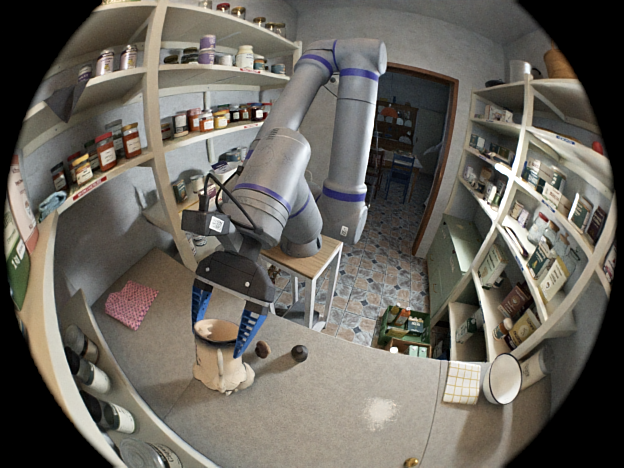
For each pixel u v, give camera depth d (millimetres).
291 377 444
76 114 223
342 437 289
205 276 253
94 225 477
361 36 1190
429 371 424
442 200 1762
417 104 4297
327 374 455
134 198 678
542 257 372
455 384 353
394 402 362
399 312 1472
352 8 1002
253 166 278
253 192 259
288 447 263
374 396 388
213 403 339
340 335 1422
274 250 887
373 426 308
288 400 384
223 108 1048
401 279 1921
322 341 547
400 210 3200
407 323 1415
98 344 156
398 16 906
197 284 256
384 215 3023
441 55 995
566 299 165
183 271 739
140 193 706
